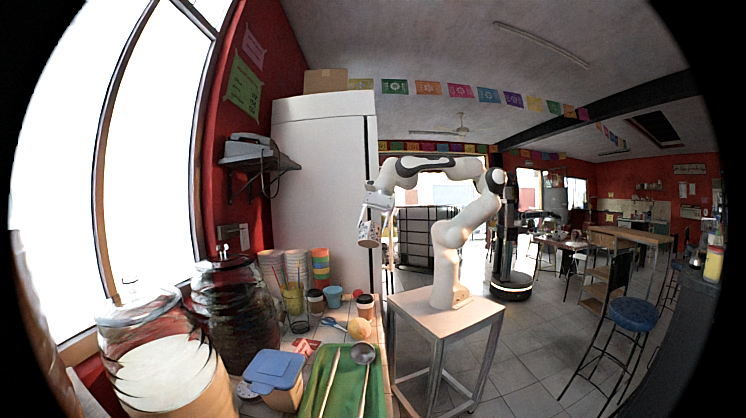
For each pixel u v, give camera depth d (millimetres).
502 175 795
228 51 570
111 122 225
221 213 685
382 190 917
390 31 1304
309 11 1009
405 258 3921
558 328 1464
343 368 511
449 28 1192
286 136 997
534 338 1452
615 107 1225
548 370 1015
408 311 897
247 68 740
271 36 890
